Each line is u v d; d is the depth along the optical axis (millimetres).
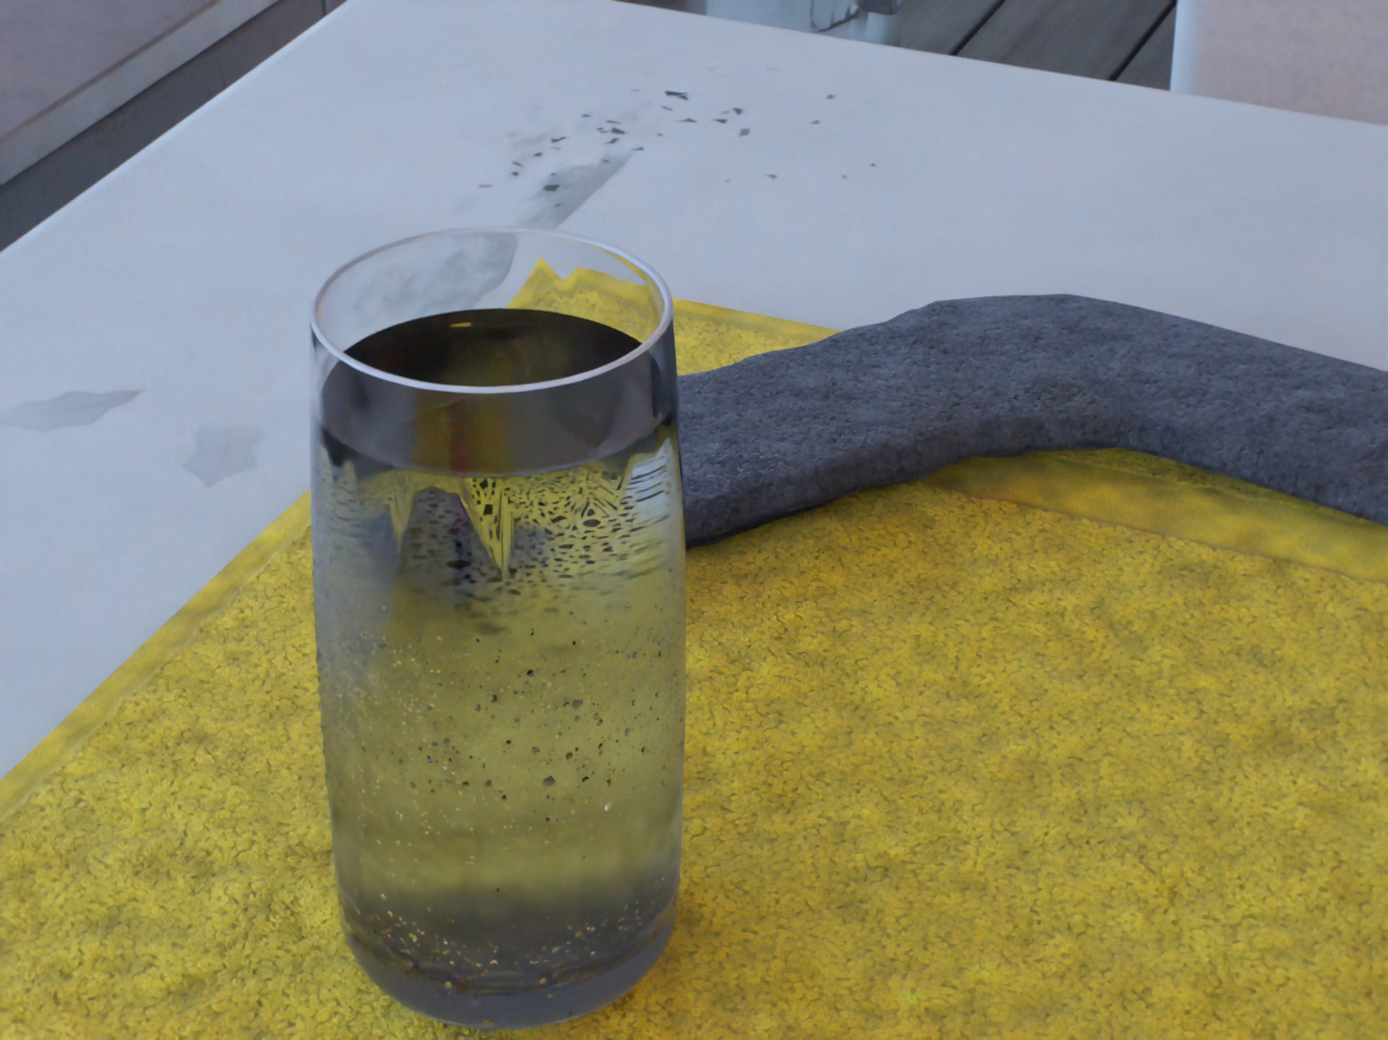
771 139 980
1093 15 3014
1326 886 661
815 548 771
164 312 883
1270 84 1605
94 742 703
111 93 1142
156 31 1168
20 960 640
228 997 631
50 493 801
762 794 687
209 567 772
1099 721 711
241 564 765
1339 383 807
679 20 1059
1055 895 658
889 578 760
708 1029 622
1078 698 718
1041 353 820
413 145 976
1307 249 918
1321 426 789
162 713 712
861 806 684
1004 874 664
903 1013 627
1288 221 933
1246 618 746
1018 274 904
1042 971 638
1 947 644
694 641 737
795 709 714
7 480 806
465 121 990
